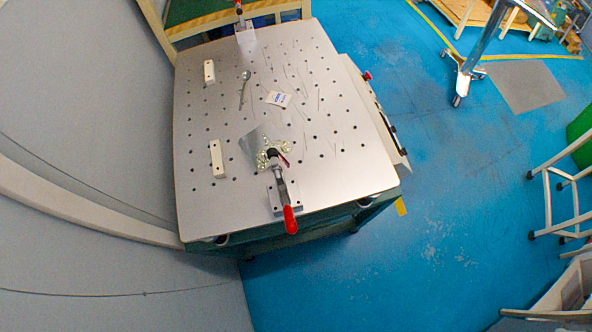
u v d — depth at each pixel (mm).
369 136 559
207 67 661
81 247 287
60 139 290
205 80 639
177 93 658
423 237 1168
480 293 989
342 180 520
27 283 151
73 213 269
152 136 665
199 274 722
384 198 612
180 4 775
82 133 354
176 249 631
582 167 1126
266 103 616
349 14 1956
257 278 1152
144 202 540
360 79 789
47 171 250
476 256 1082
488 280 1011
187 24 718
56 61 279
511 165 1276
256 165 530
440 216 1204
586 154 1044
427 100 1520
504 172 1263
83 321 222
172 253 601
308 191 516
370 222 1230
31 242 185
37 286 167
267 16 1690
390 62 1678
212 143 553
